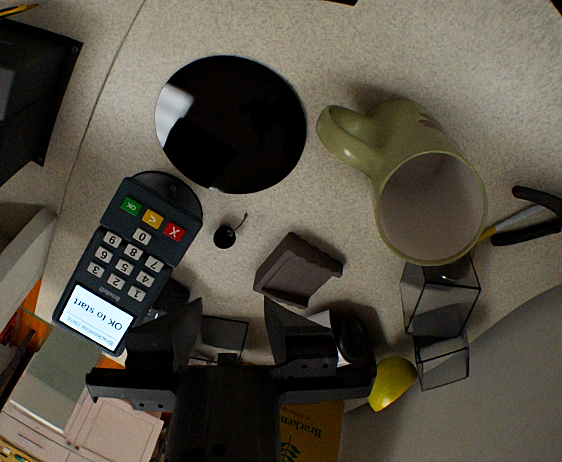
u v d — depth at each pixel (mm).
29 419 2136
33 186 471
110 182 432
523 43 190
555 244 278
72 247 533
